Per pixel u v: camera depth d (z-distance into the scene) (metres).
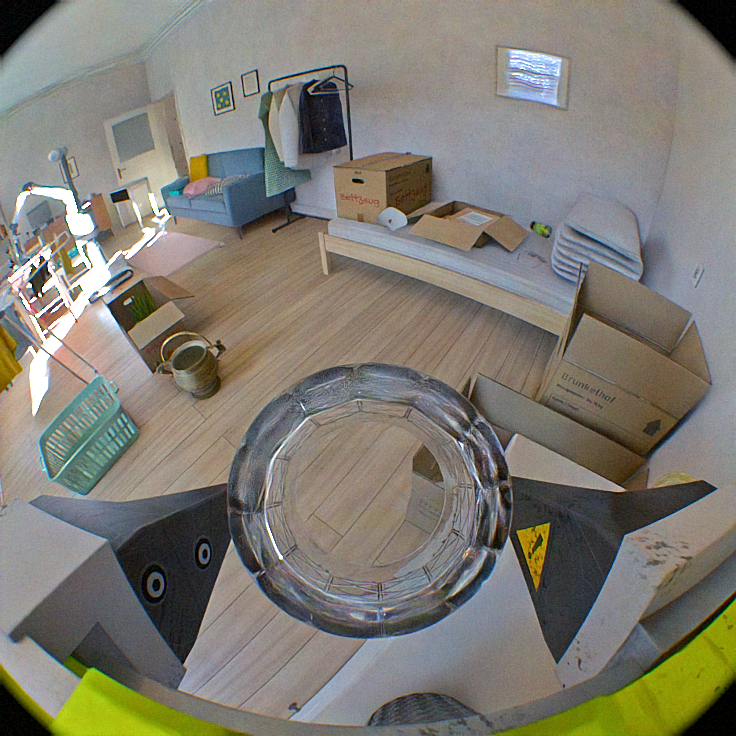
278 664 0.713
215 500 0.074
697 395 0.465
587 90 1.027
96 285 2.361
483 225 1.661
